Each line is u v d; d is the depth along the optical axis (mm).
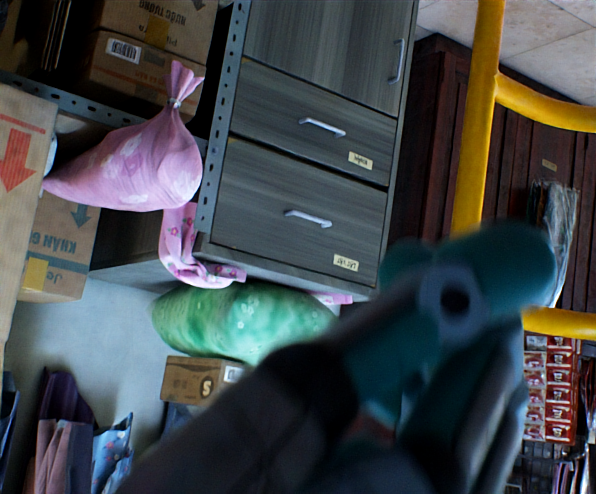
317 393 195
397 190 3066
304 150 2134
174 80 1772
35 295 2235
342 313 3160
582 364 3145
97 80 1810
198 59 1948
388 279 278
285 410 190
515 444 246
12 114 1605
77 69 1871
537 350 3060
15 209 1599
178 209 2014
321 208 2148
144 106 1902
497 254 217
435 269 212
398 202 3045
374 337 204
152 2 1893
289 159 2107
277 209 2075
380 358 203
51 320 2588
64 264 2155
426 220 2922
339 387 197
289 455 186
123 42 1845
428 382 225
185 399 2315
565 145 3360
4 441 2325
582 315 2560
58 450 2253
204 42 1959
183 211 2019
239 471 180
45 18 1818
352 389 199
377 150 2264
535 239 222
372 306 211
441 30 3080
